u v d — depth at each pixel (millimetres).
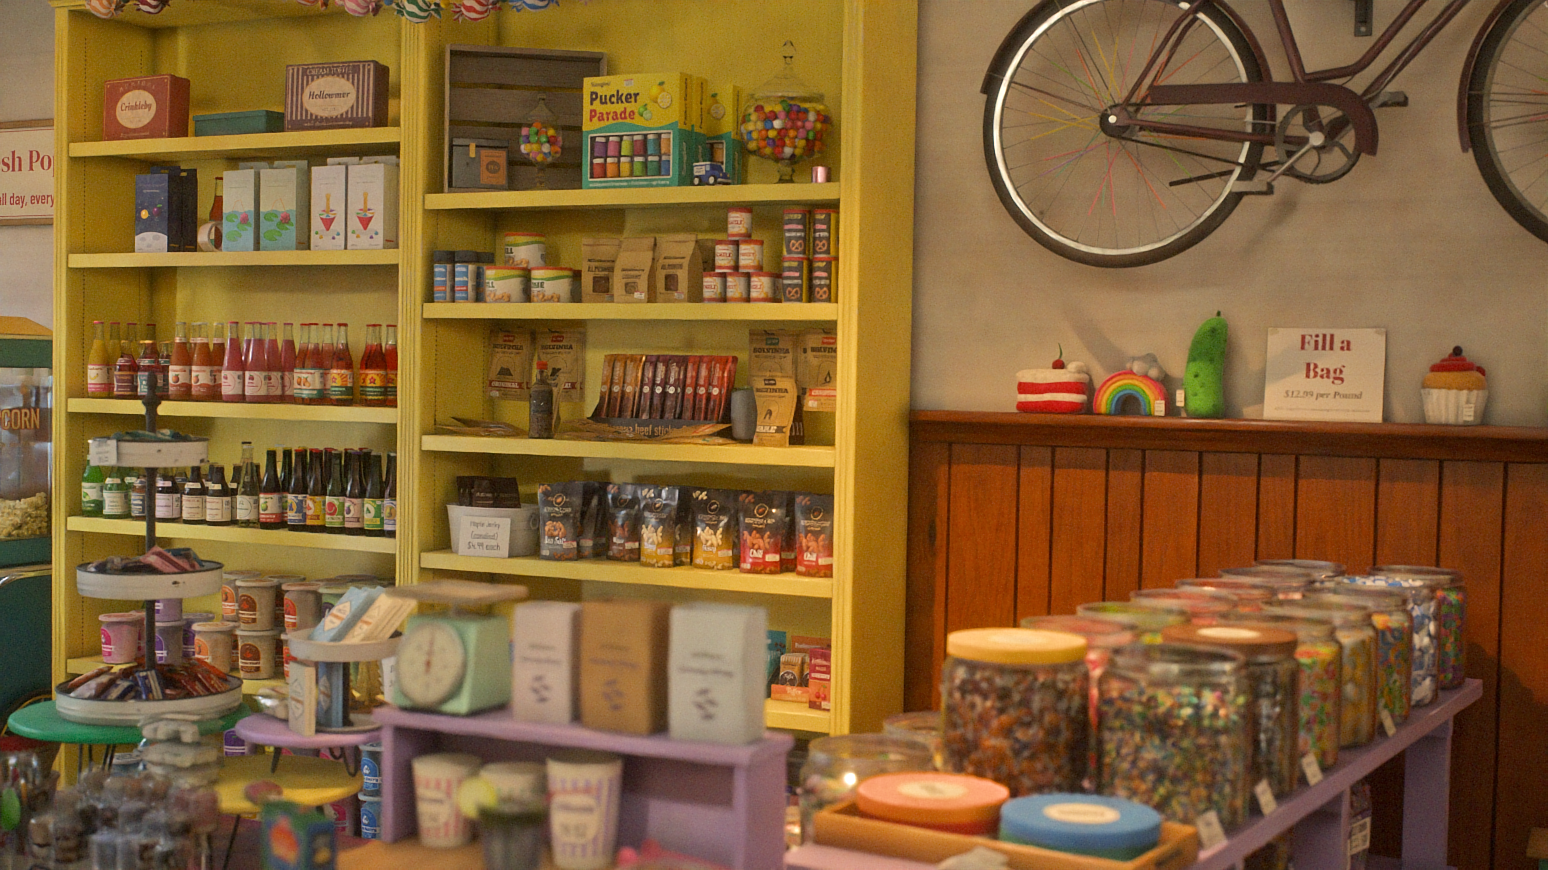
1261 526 4395
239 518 5251
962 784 2666
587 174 4754
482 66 5003
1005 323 4673
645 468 5077
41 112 6047
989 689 2806
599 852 2407
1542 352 4143
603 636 2388
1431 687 3782
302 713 3663
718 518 4685
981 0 4677
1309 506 4347
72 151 5470
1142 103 4182
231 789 3660
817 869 2474
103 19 5586
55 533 5533
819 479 4857
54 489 5528
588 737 2363
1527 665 4151
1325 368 4326
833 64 4809
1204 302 4460
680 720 2345
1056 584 4613
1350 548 4309
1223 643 2891
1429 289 4241
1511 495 4156
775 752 2335
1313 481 4341
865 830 2544
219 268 5693
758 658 2345
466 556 4914
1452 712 3871
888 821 2547
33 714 3922
